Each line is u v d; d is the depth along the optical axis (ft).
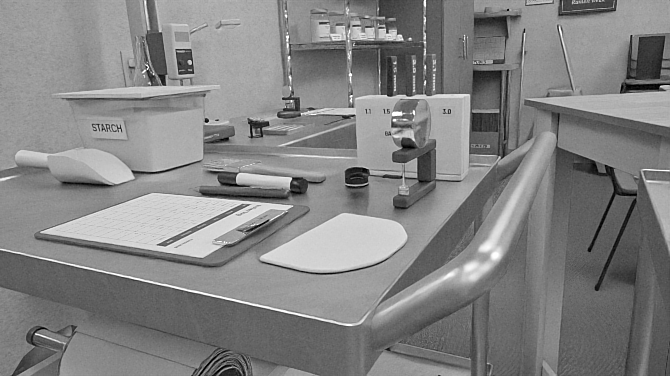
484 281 0.864
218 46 6.569
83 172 2.313
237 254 1.401
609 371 5.236
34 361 2.749
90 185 2.360
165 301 1.134
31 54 4.395
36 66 4.442
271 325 1.002
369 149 2.244
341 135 5.502
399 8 10.882
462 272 0.867
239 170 2.385
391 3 10.934
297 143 4.679
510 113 15.216
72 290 1.294
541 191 4.036
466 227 1.711
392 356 2.793
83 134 2.729
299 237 1.491
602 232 9.123
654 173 1.914
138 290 1.169
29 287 1.387
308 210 1.777
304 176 2.212
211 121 5.879
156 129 2.491
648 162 2.776
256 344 1.035
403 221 1.627
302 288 1.187
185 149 2.682
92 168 2.516
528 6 14.264
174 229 1.619
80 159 2.535
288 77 7.910
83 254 1.478
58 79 4.634
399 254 1.360
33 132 4.462
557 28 14.071
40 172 2.729
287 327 0.984
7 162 4.280
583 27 13.777
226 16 6.667
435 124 2.077
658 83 11.793
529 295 4.398
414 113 1.693
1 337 4.344
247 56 7.133
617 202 10.807
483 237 0.925
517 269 7.769
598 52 13.764
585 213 10.203
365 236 1.472
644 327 1.981
